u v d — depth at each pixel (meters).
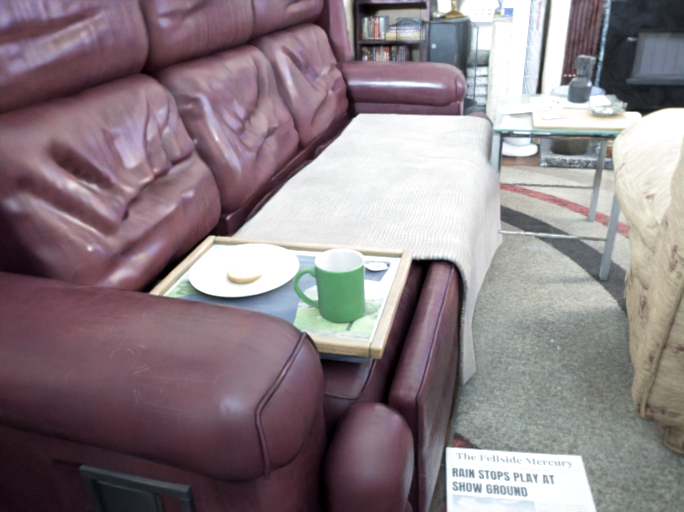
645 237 1.215
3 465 0.785
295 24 2.075
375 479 0.735
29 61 0.935
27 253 0.900
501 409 1.414
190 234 1.219
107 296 0.764
